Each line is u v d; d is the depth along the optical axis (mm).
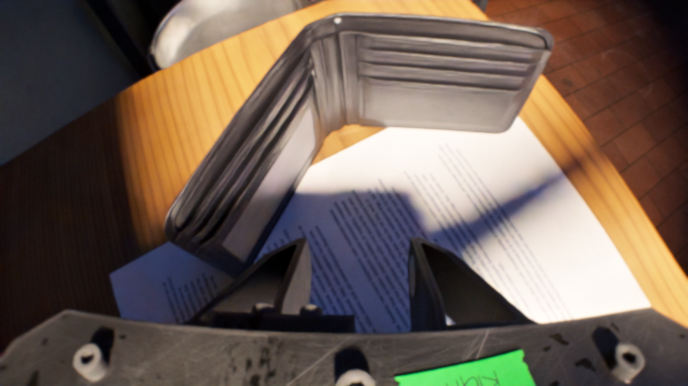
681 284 185
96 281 211
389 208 220
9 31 385
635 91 1303
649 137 1207
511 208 215
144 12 1318
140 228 224
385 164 232
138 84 277
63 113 472
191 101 264
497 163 228
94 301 205
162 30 587
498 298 89
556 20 1484
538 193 218
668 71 1349
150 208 230
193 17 642
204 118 256
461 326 83
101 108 270
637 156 1176
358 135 242
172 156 245
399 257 208
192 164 241
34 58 425
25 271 215
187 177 237
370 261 208
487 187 221
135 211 229
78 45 597
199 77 273
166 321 198
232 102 260
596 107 1273
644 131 1220
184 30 641
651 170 1149
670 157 1166
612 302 186
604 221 208
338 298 200
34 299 206
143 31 1223
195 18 647
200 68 277
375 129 243
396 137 239
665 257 194
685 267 991
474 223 213
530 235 207
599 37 1439
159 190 235
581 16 1501
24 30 419
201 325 85
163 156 245
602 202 213
